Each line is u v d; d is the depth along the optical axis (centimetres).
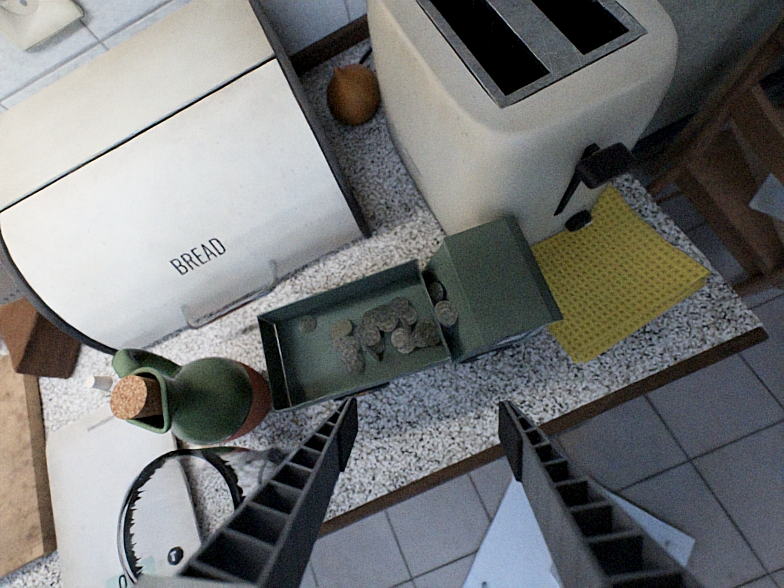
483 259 28.6
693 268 34.4
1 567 41.1
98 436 43.2
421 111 29.8
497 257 28.4
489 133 23.9
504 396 36.6
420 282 35.4
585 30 26.5
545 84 23.6
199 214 36.7
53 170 37.4
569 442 111.7
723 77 111.0
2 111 44.6
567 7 27.1
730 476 101.2
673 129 126.0
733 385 106.7
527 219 31.8
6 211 37.8
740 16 87.8
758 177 78.2
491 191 27.8
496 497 111.8
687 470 103.6
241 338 44.7
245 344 44.4
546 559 103.9
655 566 7.9
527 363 37.0
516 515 108.4
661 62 22.5
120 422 43.1
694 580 7.0
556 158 25.0
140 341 45.0
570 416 34.9
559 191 29.3
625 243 37.1
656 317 35.0
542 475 10.5
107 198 36.2
